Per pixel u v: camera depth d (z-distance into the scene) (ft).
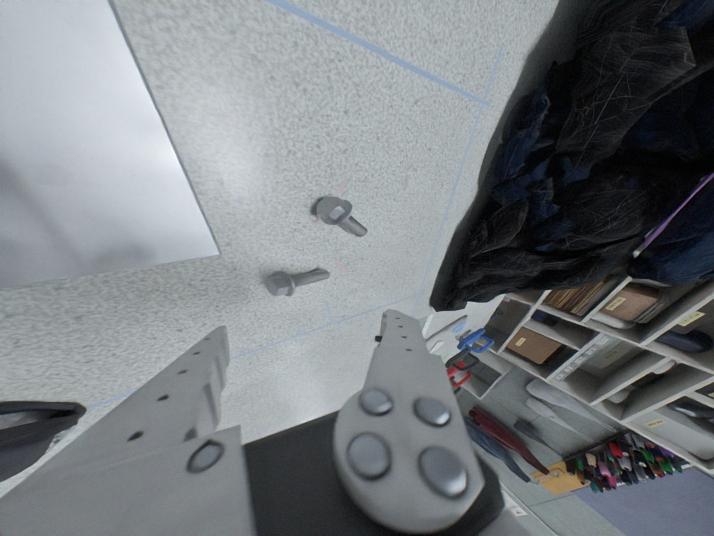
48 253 0.302
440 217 0.827
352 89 0.428
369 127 0.488
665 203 0.681
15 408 0.397
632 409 4.238
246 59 0.328
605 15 0.522
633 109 0.566
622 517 5.862
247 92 0.348
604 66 0.542
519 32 0.569
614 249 0.744
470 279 1.061
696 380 3.441
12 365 0.372
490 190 0.837
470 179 0.800
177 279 0.441
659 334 3.513
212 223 0.421
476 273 1.025
